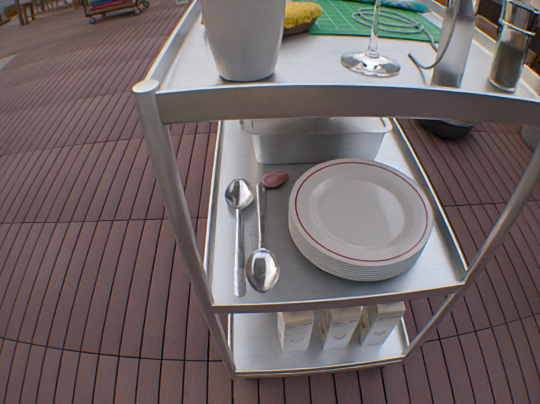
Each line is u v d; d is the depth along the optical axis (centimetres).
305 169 80.7
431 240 65.5
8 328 102.1
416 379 93.3
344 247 57.8
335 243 58.4
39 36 388.8
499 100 29.3
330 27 46.3
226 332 107.7
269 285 59.0
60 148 181.4
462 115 30.7
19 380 88.2
